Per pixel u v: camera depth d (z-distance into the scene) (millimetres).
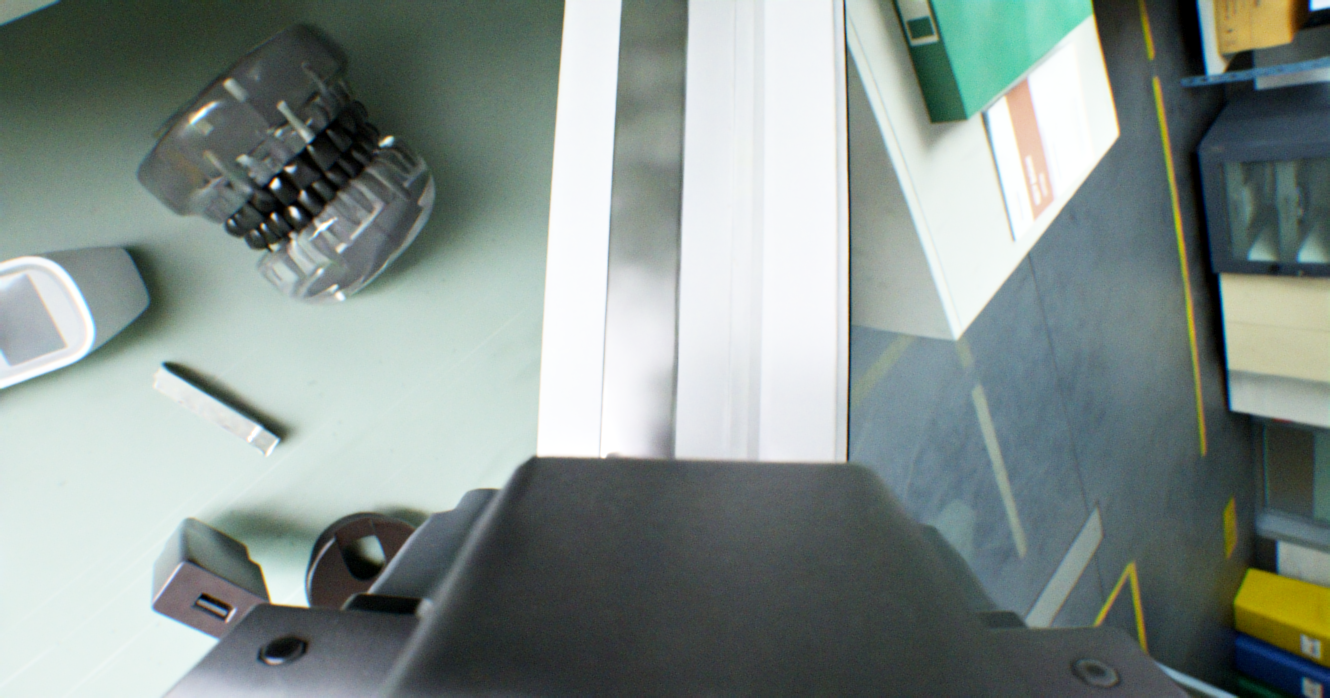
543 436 138
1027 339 2190
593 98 144
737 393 135
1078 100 806
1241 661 4584
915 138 646
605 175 142
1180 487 3301
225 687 60
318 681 62
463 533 107
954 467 2047
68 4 243
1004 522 2275
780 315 116
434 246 338
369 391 330
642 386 106
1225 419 3593
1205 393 3326
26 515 257
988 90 637
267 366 302
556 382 138
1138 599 3188
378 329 328
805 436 114
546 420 138
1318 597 4061
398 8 311
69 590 268
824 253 117
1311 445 3896
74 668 272
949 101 626
